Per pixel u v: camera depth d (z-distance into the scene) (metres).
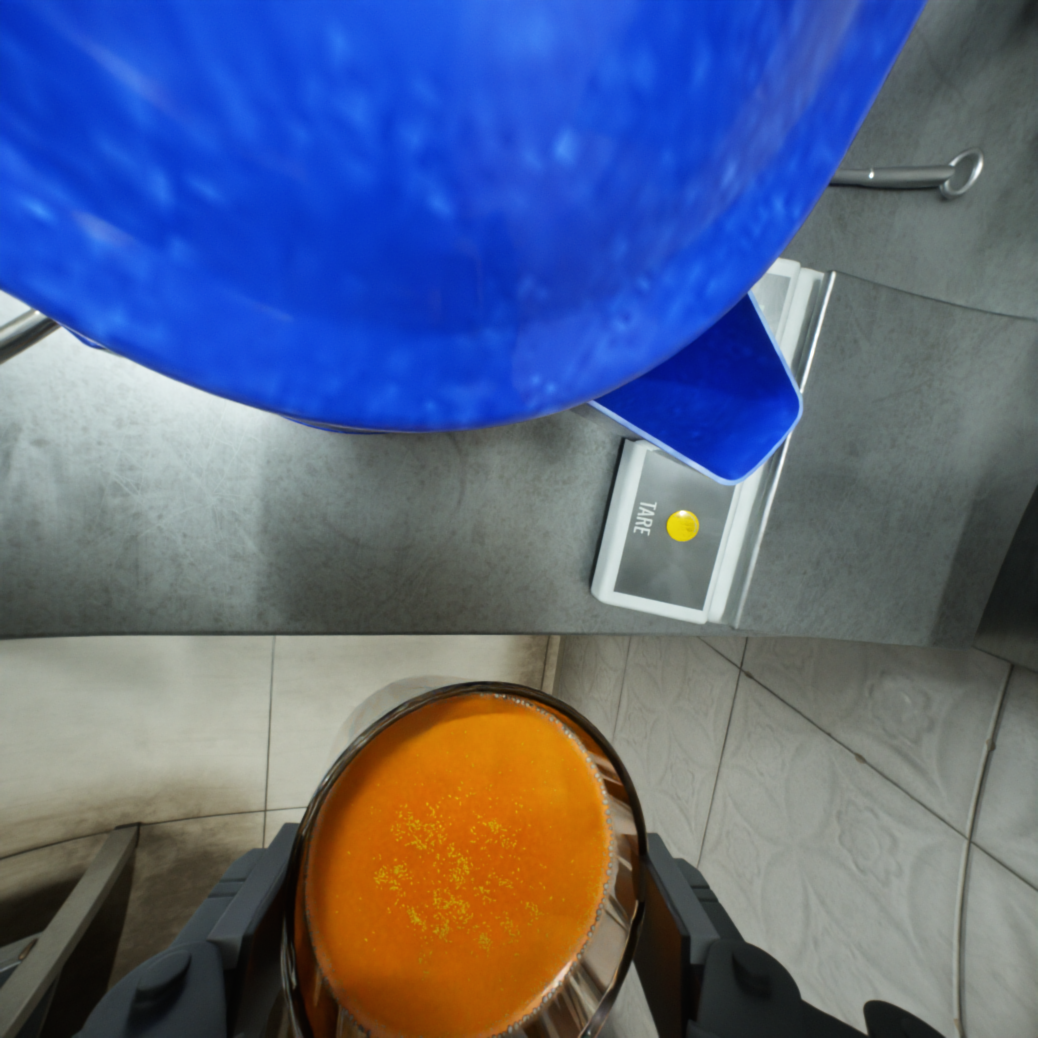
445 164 0.063
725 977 0.091
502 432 0.359
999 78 0.396
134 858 1.256
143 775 1.220
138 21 0.056
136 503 0.314
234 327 0.074
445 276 0.073
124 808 1.226
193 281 0.071
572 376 0.089
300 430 0.328
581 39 0.060
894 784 0.592
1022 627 0.466
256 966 0.099
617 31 0.061
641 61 0.064
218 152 0.060
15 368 0.288
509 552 0.379
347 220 0.066
